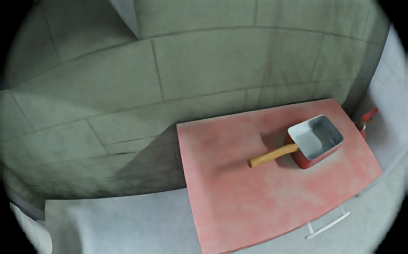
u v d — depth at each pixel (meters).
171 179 0.890
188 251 0.760
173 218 0.877
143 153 0.699
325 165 0.482
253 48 0.476
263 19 0.415
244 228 0.387
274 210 0.411
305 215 0.392
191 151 0.534
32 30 0.261
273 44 0.476
